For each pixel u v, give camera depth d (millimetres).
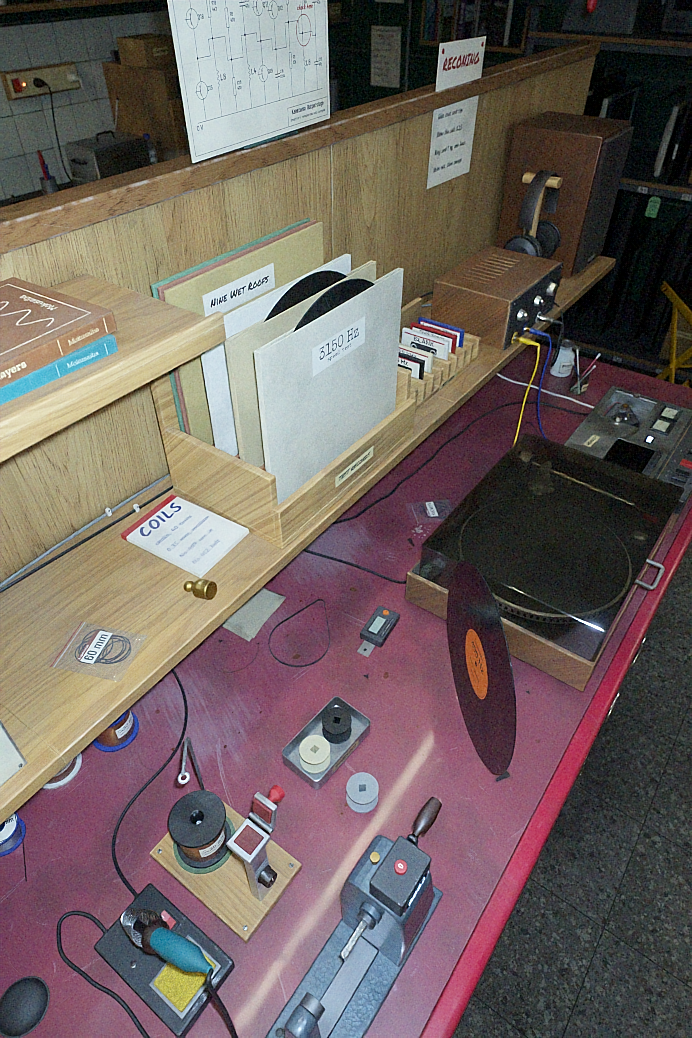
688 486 1348
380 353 992
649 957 1539
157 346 640
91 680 770
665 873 1674
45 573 897
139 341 671
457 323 1398
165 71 2928
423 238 1423
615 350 3583
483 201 1583
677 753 1915
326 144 1051
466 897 863
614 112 3194
